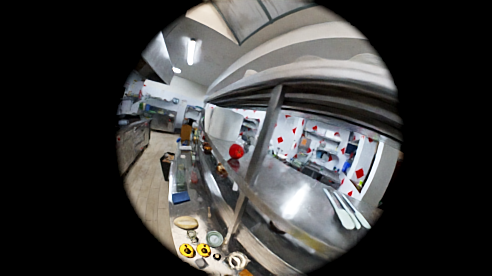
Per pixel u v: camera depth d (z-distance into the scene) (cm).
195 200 40.4
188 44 80.1
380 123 12.2
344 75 8.4
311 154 277.4
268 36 73.5
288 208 17.9
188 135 124.5
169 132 283.0
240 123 75.3
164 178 88.8
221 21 55.0
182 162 70.2
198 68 191.7
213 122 64.4
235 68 135.7
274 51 69.9
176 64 148.4
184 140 120.6
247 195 23.4
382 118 10.5
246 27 65.7
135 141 60.1
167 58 64.5
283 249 17.8
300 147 287.4
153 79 93.3
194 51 107.9
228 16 48.4
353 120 22.0
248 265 11.3
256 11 37.1
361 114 18.7
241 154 37.9
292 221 13.5
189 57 119.7
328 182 171.1
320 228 10.4
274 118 22.8
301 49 54.2
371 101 9.7
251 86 29.6
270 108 22.8
